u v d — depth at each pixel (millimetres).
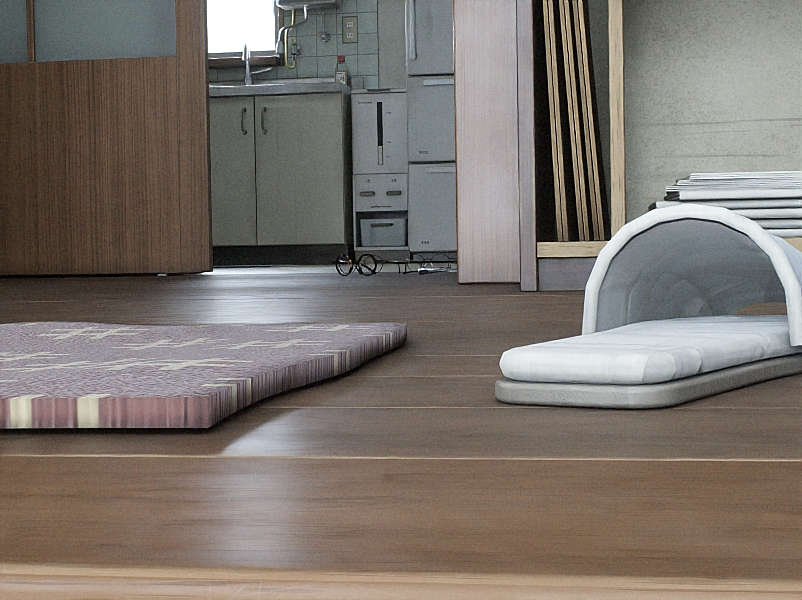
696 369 489
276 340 686
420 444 390
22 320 1219
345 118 6779
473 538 259
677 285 688
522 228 1781
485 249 2227
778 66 2159
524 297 1583
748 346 535
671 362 469
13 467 358
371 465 350
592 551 246
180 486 324
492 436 404
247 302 1585
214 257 6908
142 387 454
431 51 6441
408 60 6460
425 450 378
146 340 760
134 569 240
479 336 876
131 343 750
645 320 679
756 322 637
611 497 299
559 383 477
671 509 284
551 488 312
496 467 344
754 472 329
